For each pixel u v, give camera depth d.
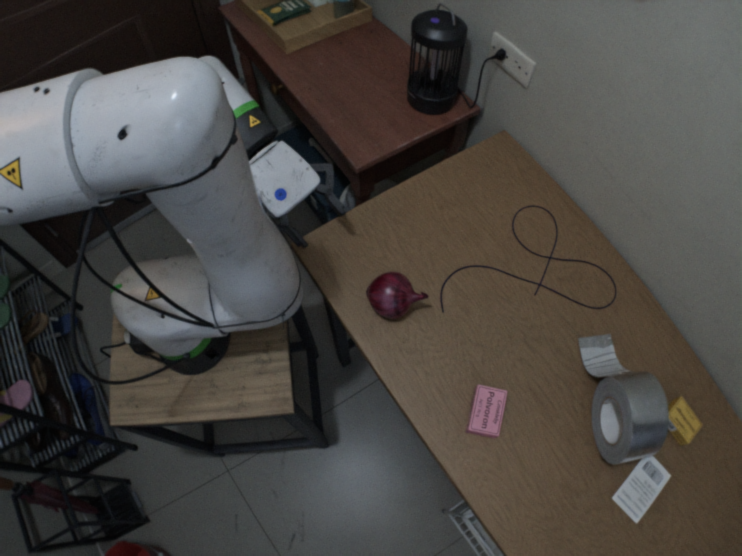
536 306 0.855
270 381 0.867
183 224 0.428
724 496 0.687
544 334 0.833
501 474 0.731
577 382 0.794
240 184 0.424
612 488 0.711
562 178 0.967
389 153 1.008
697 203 0.663
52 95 0.297
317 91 1.083
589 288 0.870
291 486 1.453
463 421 0.770
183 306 0.671
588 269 0.888
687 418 0.726
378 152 1.002
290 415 0.866
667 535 0.665
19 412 0.882
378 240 0.912
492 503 0.711
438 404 0.782
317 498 1.438
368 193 1.134
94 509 1.224
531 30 0.791
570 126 0.857
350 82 1.096
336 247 0.905
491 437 0.752
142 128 0.312
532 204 0.949
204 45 1.406
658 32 0.555
